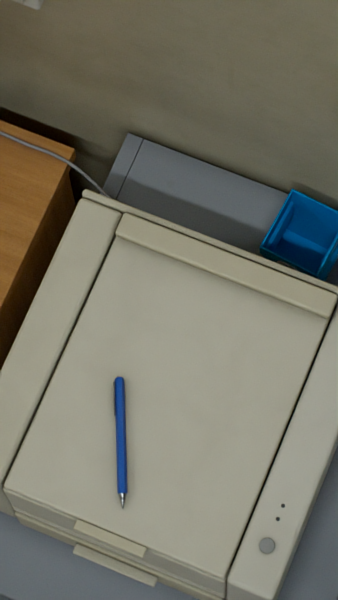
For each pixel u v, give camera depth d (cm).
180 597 189.9
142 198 205.1
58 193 204.6
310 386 176.6
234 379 177.3
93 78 197.9
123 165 206.5
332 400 176.0
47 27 189.8
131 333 179.2
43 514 179.7
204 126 197.5
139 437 175.6
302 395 176.5
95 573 191.0
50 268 181.4
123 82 195.3
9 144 204.5
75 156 205.9
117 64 191.3
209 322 179.3
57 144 204.3
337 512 192.5
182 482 174.0
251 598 174.0
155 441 175.4
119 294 180.6
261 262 181.0
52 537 192.4
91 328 179.5
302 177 199.5
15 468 174.9
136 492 173.8
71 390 177.4
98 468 174.7
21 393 177.1
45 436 175.9
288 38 168.1
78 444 175.6
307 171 197.3
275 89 180.2
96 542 183.9
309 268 201.4
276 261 193.7
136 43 183.9
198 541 172.1
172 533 172.4
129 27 180.9
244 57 176.1
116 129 209.8
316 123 183.9
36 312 179.9
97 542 182.6
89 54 191.9
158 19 176.2
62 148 204.2
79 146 220.8
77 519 173.3
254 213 204.1
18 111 218.1
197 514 172.9
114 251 182.1
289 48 170.0
